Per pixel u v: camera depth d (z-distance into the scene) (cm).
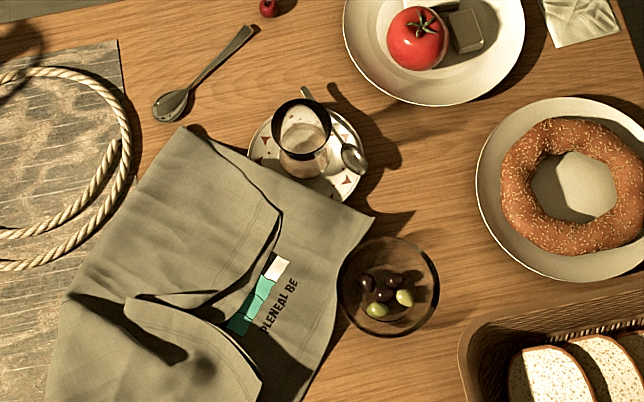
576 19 85.6
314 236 78.5
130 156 81.4
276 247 78.8
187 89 83.7
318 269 78.1
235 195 79.7
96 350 73.6
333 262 78.2
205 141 82.3
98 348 73.6
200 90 84.2
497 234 77.2
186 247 78.7
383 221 79.6
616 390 70.6
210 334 74.9
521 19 83.9
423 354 75.6
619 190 77.2
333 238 78.7
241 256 78.3
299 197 77.9
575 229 75.9
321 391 74.8
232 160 80.9
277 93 83.9
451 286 77.5
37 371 75.9
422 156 81.5
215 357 75.2
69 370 73.5
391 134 82.3
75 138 82.8
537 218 75.9
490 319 70.0
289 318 76.6
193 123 83.1
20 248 79.5
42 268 78.8
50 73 84.2
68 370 73.5
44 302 77.8
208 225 79.4
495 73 82.3
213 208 79.9
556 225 75.7
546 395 71.1
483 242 78.7
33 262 78.1
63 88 84.5
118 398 73.8
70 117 83.5
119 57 85.6
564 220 76.4
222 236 79.0
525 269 77.8
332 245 78.7
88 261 78.1
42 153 82.4
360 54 83.3
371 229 79.4
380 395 74.6
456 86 82.3
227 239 78.9
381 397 74.6
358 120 82.8
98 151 82.3
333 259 78.3
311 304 77.0
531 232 75.8
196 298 75.4
